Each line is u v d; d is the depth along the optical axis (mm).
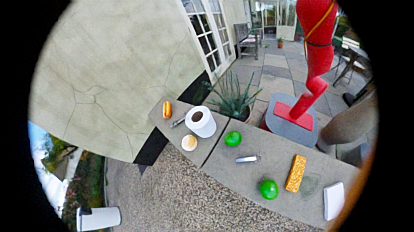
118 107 444
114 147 459
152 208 515
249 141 260
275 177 159
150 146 783
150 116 625
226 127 329
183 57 753
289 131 379
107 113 380
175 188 617
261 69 1245
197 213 426
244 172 211
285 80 900
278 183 145
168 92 786
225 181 216
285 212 83
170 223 392
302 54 1039
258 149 232
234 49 1585
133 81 482
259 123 778
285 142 198
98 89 287
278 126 433
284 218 181
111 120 416
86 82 205
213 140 317
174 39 581
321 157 102
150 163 823
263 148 226
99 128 341
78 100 185
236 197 429
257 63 1403
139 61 455
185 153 328
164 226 372
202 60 1018
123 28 240
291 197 101
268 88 961
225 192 481
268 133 244
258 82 1094
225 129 325
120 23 205
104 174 1170
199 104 1250
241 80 1259
